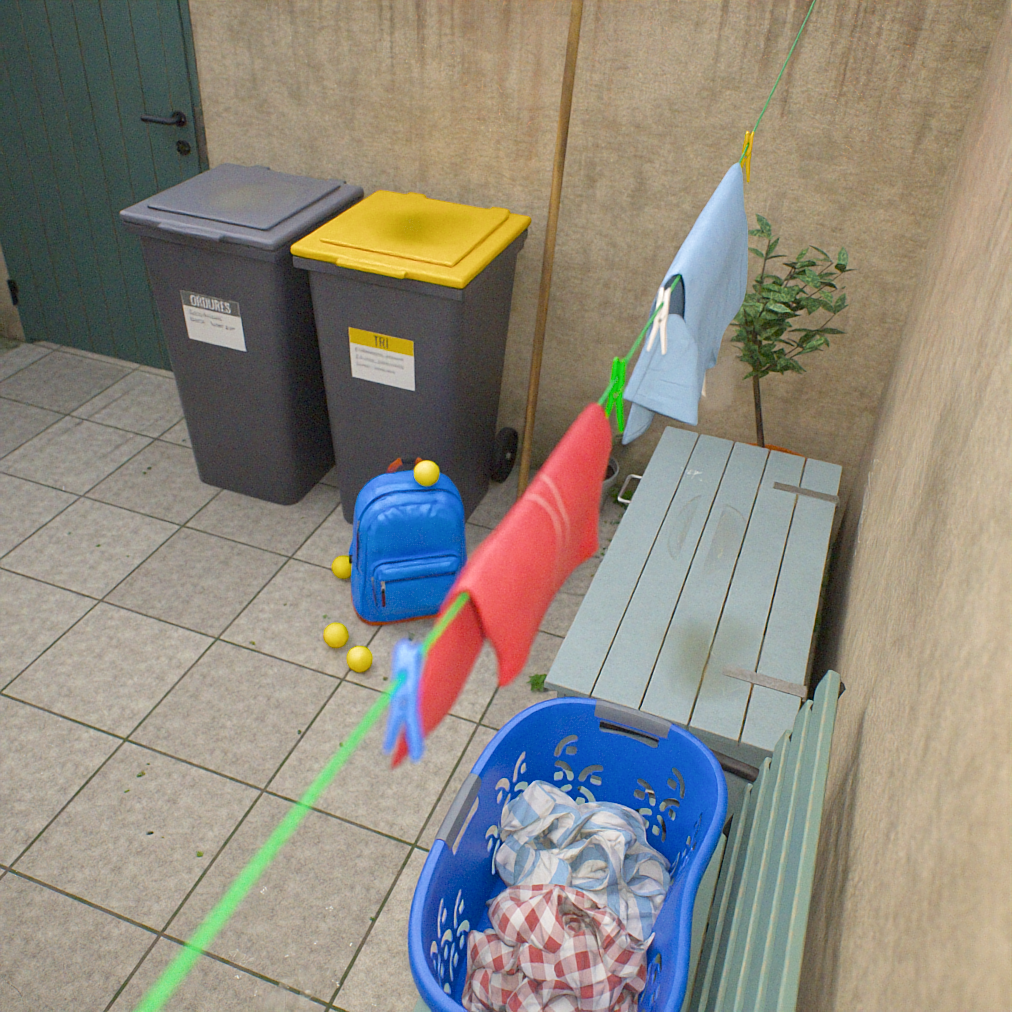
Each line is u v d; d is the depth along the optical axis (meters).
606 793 1.784
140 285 3.742
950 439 1.405
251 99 3.170
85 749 2.447
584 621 2.085
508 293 2.980
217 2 3.033
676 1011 1.287
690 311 1.205
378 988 1.995
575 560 0.843
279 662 2.721
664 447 2.665
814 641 2.893
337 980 2.005
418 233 2.742
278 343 2.915
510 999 1.452
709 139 2.733
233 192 2.942
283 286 2.819
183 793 2.355
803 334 2.937
